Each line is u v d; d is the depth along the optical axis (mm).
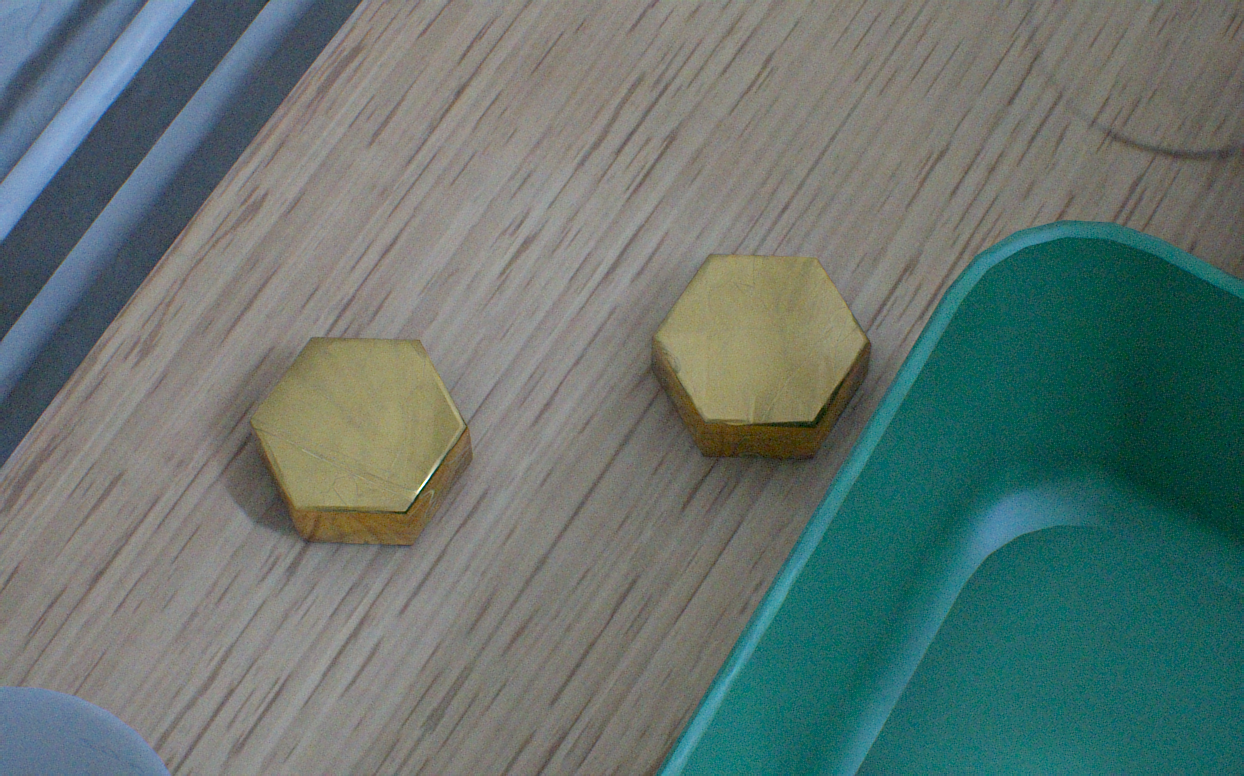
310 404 521
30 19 665
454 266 549
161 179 612
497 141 560
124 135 737
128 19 708
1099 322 488
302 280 548
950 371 477
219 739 509
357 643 516
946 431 490
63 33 683
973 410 497
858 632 491
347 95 565
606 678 513
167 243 791
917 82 565
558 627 517
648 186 555
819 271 531
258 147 560
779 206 553
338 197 555
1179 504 516
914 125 561
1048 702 506
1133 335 487
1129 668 509
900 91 564
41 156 613
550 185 556
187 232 553
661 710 511
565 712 511
